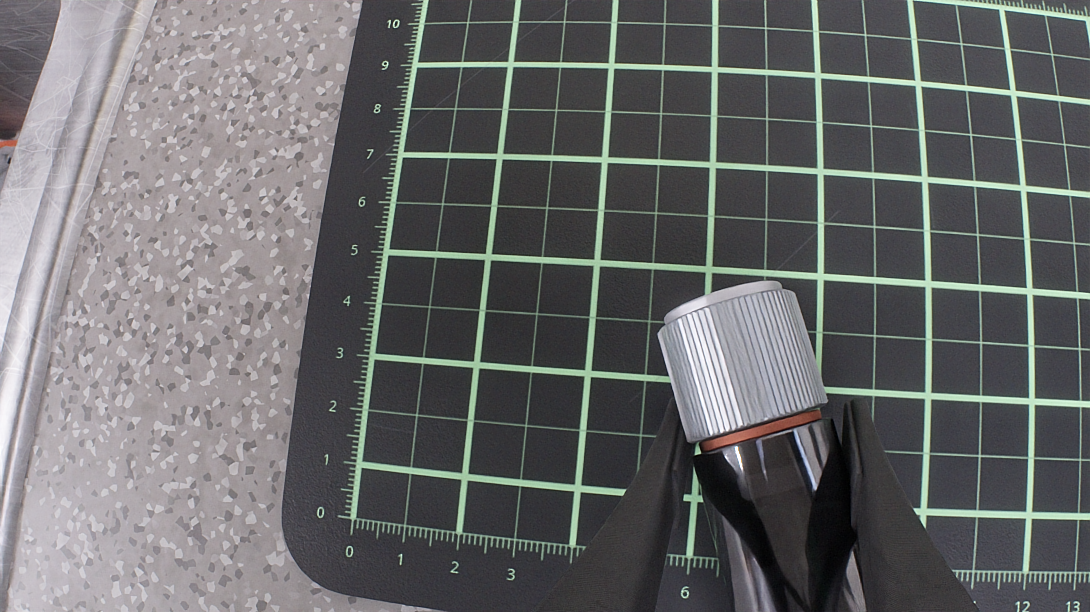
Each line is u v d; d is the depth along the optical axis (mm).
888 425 158
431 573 167
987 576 147
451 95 190
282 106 201
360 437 176
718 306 136
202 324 192
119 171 206
